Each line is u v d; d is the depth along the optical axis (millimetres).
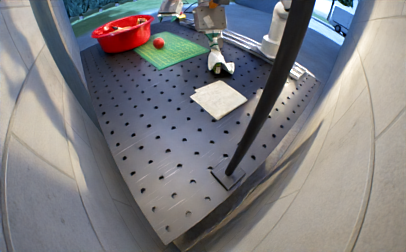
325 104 756
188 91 513
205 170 343
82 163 395
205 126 421
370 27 261
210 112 449
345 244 57
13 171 108
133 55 708
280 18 505
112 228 308
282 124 421
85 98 1184
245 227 388
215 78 573
